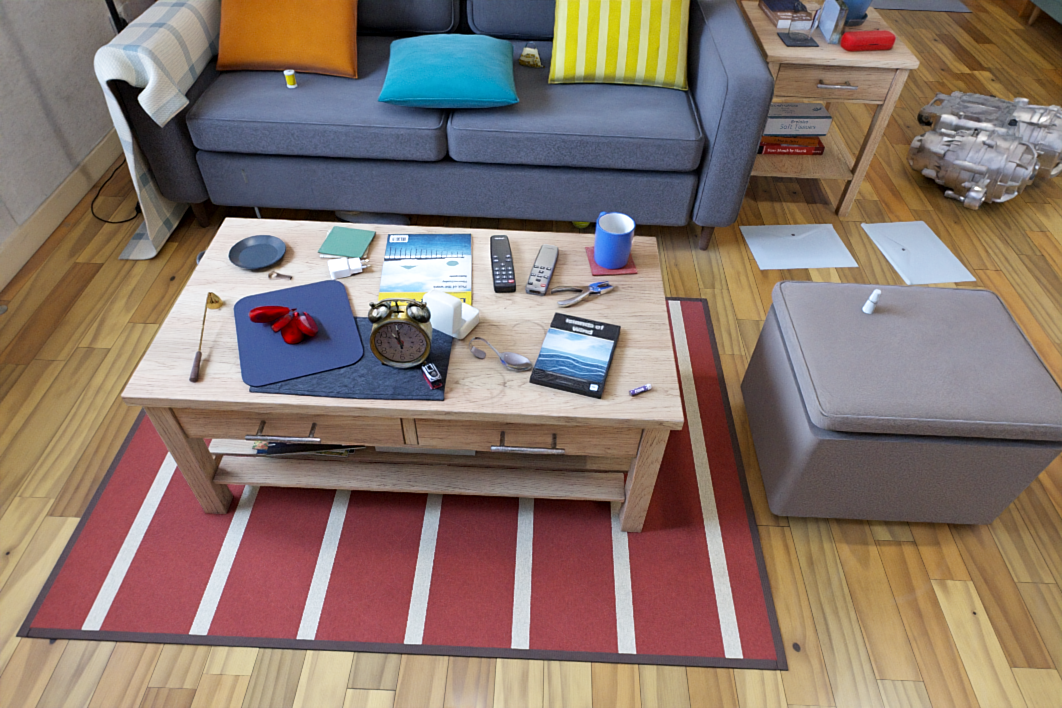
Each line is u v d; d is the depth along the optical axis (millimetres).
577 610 1395
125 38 1814
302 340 1310
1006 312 1501
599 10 1982
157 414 1269
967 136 2403
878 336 1417
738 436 1727
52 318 1937
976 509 1478
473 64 1884
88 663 1297
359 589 1411
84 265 2102
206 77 2059
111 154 2488
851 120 2937
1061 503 1620
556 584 1433
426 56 1908
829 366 1357
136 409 1722
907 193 2546
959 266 2244
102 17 2427
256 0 1977
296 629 1350
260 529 1498
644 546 1500
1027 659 1362
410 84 1856
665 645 1352
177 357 1278
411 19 2218
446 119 1960
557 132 1914
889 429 1291
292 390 1226
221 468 1462
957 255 2289
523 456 1510
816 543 1525
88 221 2258
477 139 1920
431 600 1400
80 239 2191
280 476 1453
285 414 1265
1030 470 1370
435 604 1394
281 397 1220
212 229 2251
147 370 1253
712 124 1906
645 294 1448
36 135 2135
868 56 2035
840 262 2237
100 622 1346
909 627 1399
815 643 1370
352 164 2011
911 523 1569
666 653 1341
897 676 1330
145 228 2232
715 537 1521
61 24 2223
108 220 2266
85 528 1485
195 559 1444
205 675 1289
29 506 1523
